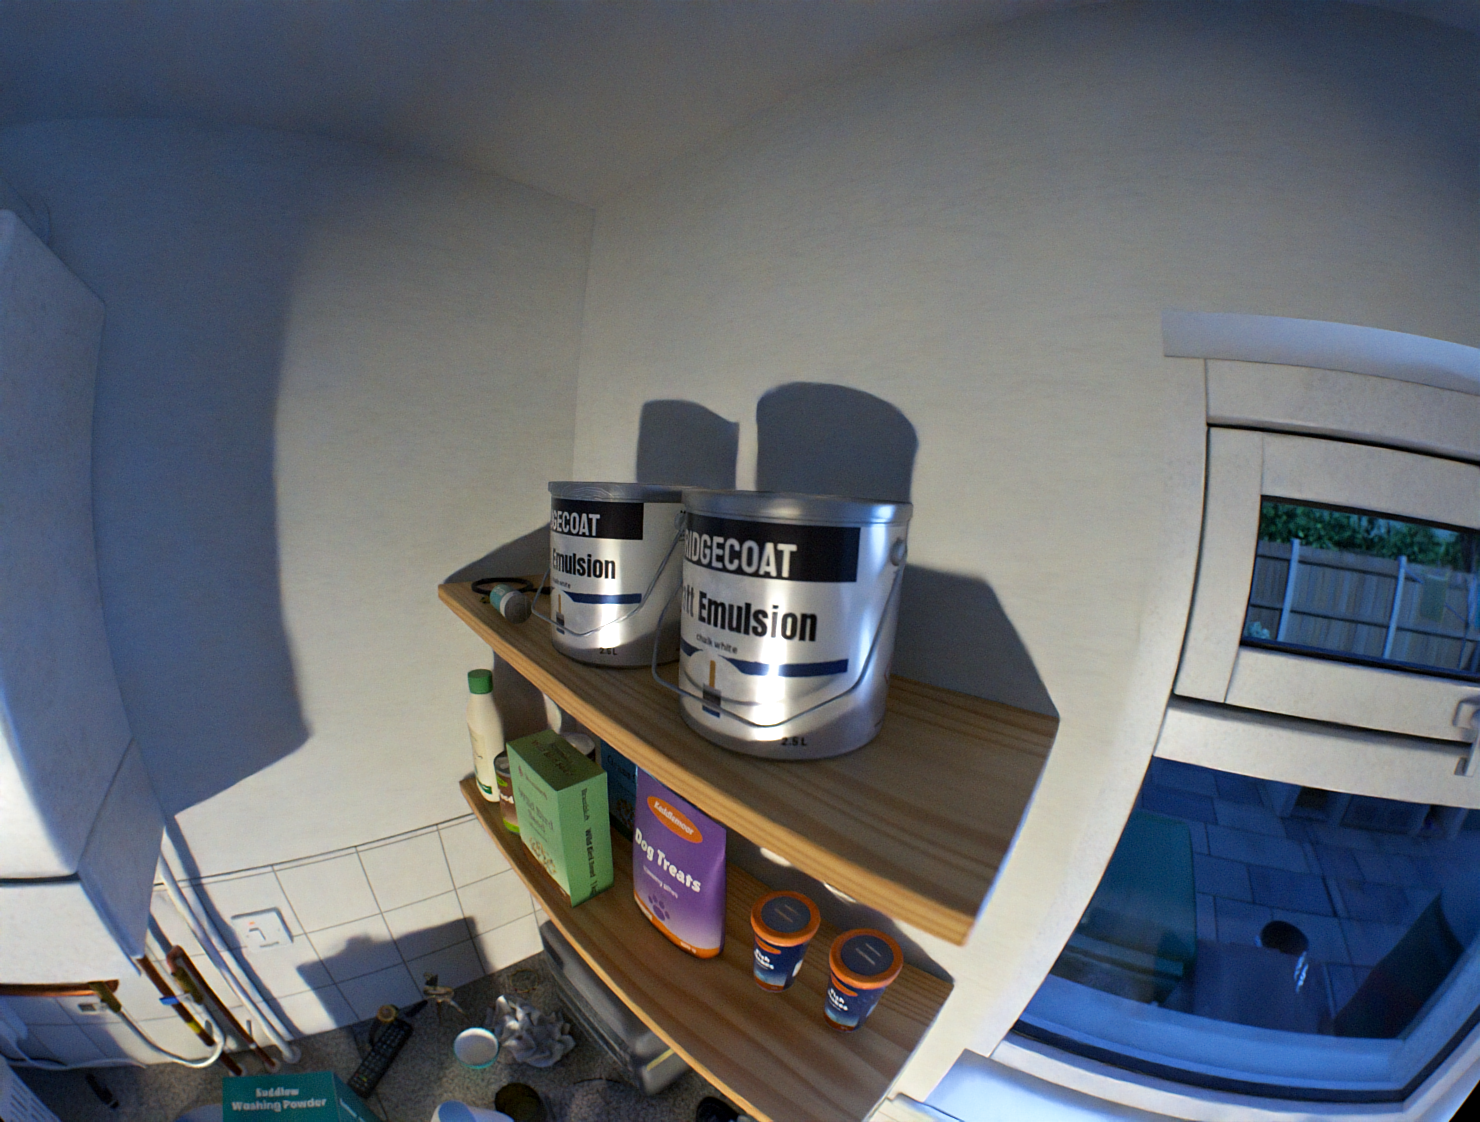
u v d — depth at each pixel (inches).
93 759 7.88
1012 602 13.82
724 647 11.09
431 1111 14.52
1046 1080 13.32
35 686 5.23
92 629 9.92
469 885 27.48
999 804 8.76
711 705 11.01
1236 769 10.94
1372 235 4.15
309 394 19.18
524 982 28.27
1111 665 11.58
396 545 23.87
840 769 10.59
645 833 18.14
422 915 24.59
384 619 23.62
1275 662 10.66
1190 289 9.03
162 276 11.68
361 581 22.50
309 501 19.97
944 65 12.71
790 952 13.94
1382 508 7.33
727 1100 19.85
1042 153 11.24
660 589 16.28
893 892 6.80
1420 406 5.34
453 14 10.84
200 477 15.35
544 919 32.30
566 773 18.96
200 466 15.29
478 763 25.47
